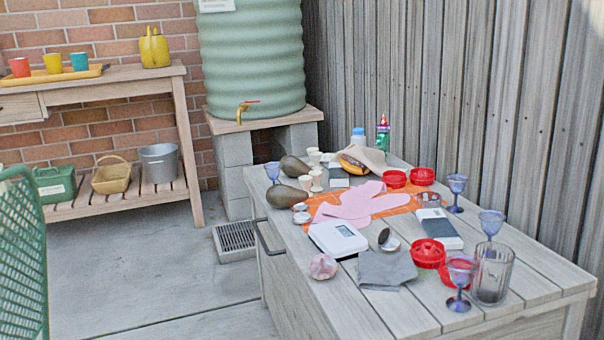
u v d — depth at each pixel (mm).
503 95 1134
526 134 1081
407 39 1534
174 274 1932
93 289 1860
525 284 833
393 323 757
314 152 1464
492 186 1231
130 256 2095
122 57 2397
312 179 1284
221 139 2103
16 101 1890
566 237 1014
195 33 2470
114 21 2328
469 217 1093
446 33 1319
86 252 2154
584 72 901
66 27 2270
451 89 1340
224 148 2115
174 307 1718
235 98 2094
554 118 1004
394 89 1674
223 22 1968
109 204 2156
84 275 1964
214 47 2049
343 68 2110
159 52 2103
